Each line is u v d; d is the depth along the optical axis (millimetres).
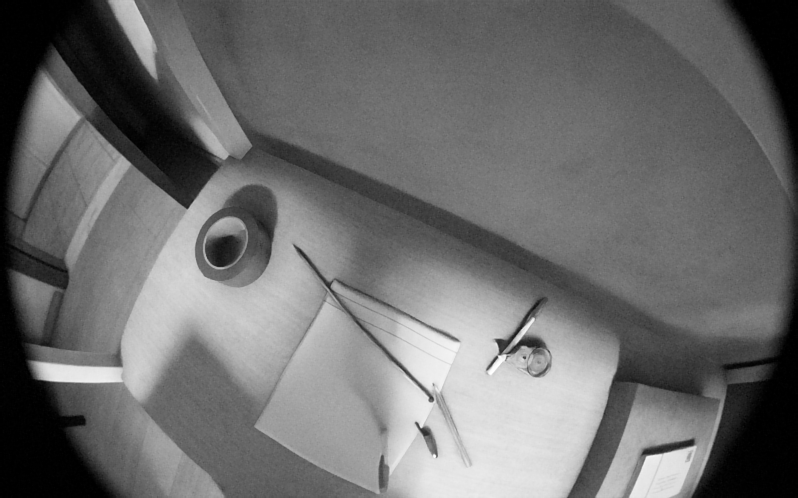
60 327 485
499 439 273
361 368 309
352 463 252
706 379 275
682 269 238
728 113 82
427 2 160
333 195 409
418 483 244
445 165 338
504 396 300
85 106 236
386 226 392
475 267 374
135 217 774
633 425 219
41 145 660
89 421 354
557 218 315
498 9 142
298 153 501
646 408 227
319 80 292
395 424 280
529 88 189
